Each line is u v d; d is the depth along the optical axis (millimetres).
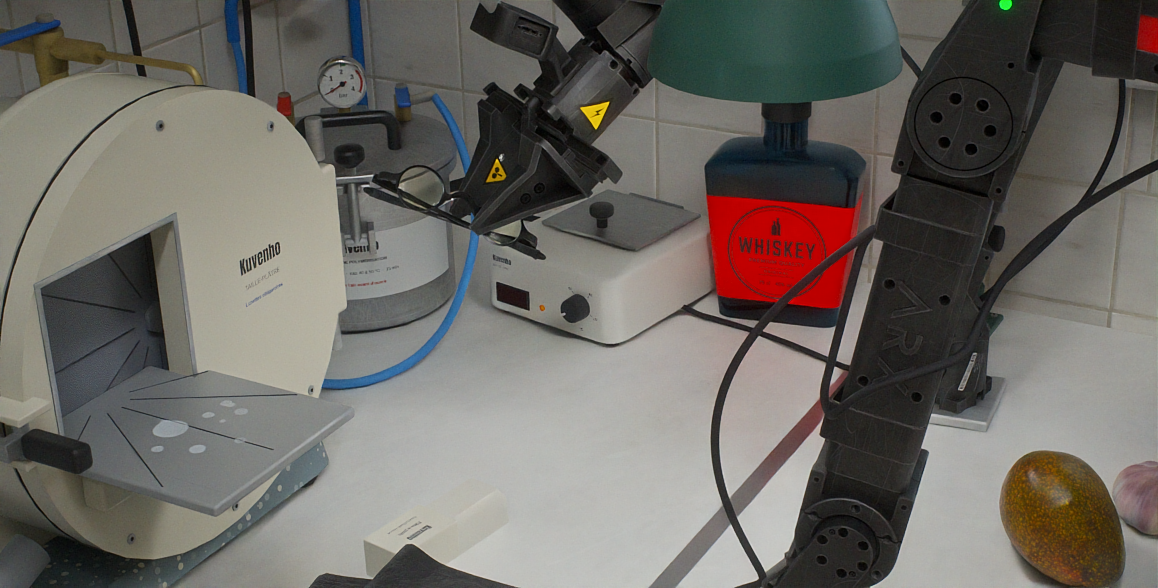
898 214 920
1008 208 1514
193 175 1090
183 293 1100
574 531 1239
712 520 1246
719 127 1625
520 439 1362
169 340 1123
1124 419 1362
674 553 1210
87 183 1011
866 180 1571
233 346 1156
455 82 1755
